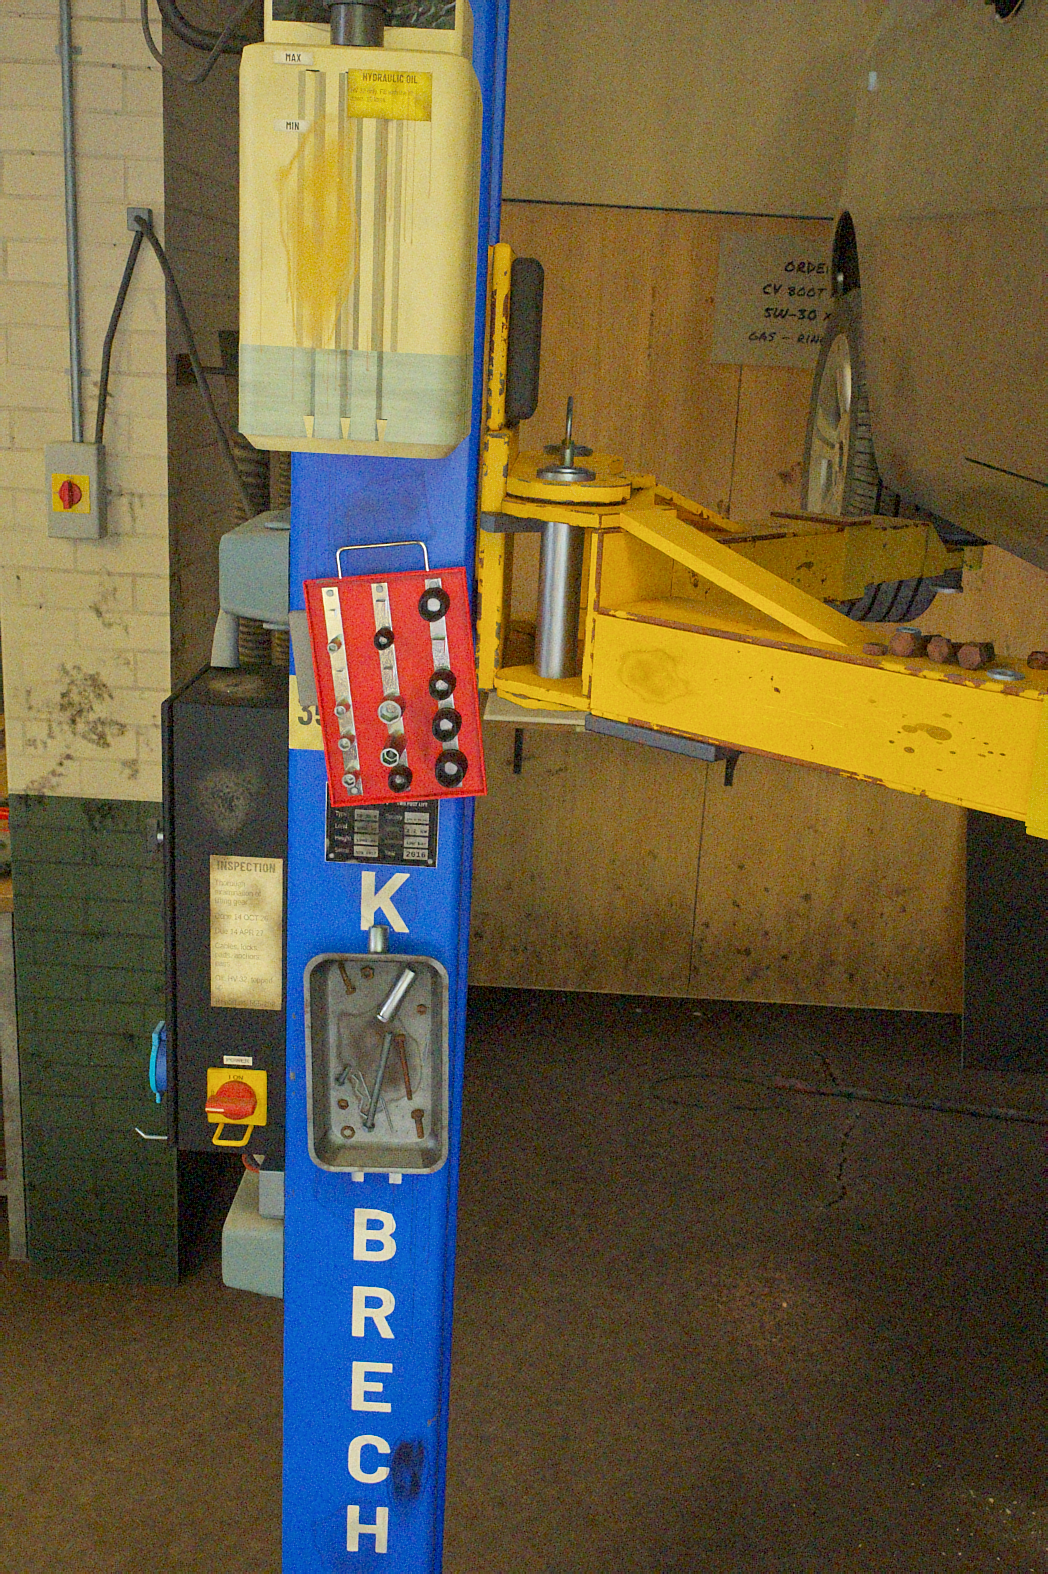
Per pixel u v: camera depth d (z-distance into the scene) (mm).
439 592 1493
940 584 2494
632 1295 3530
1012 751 1175
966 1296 3594
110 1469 2917
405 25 1250
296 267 1249
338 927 1635
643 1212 3866
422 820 1598
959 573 2488
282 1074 1697
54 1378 3156
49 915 3231
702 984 5104
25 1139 3378
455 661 1533
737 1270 3647
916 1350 3391
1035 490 1705
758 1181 4037
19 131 2812
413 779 1567
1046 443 1633
